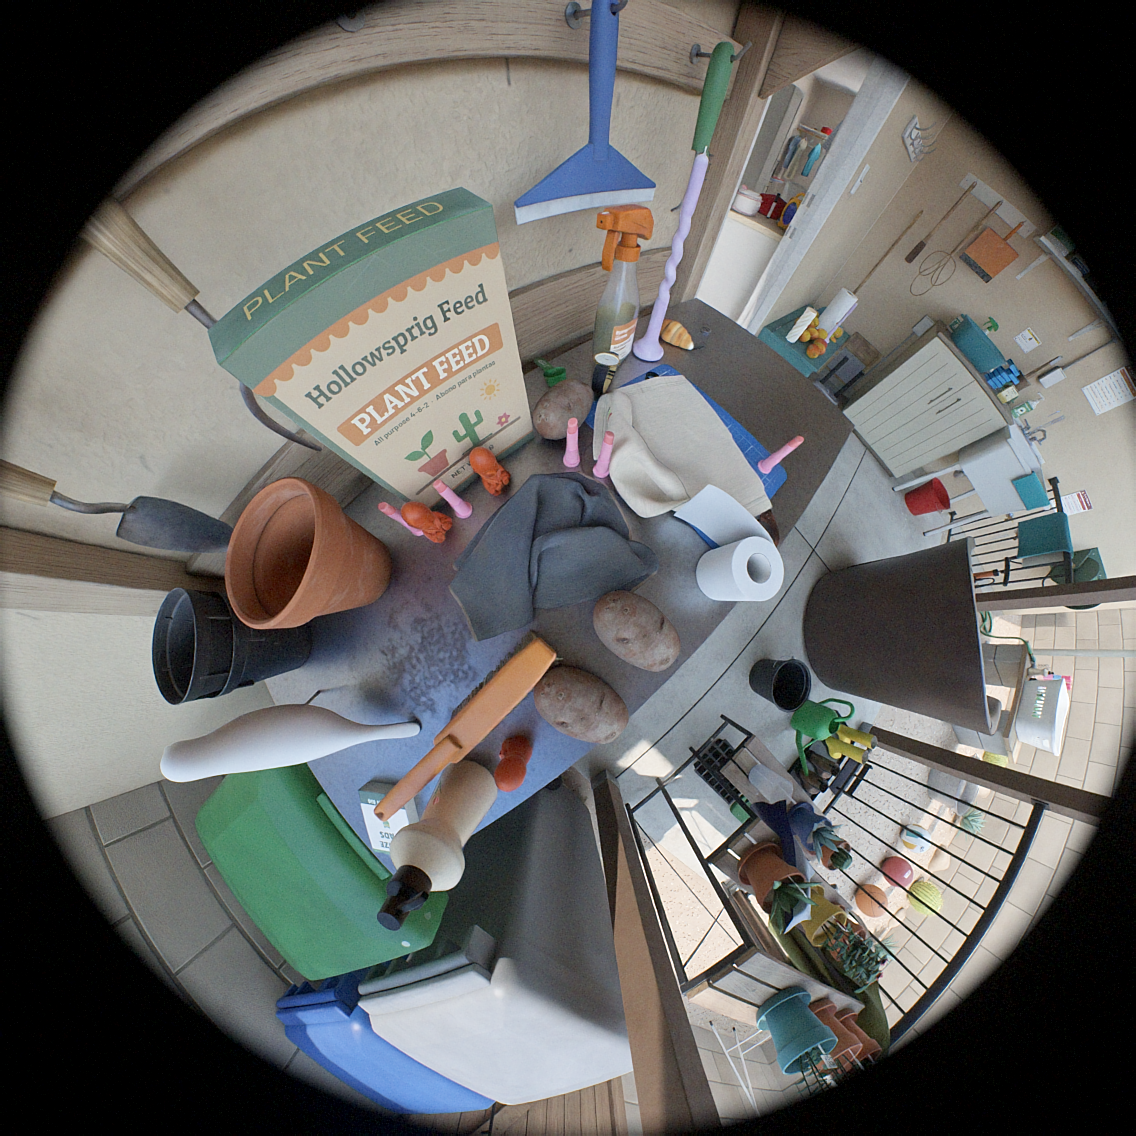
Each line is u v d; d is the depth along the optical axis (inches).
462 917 13.45
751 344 16.33
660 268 14.23
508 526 11.12
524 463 13.23
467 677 10.88
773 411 14.60
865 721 39.44
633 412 13.74
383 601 11.55
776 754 38.98
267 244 3.46
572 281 11.90
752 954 8.78
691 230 11.95
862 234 26.07
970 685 13.79
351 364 4.81
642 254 12.60
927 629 20.02
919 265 22.70
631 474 12.50
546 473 13.10
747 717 40.97
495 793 9.03
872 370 48.97
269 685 10.23
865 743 30.68
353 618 11.32
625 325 11.97
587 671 11.03
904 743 28.30
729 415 14.15
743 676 42.78
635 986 7.83
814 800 35.90
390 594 11.64
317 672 10.60
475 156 4.74
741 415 14.35
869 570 33.85
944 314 25.05
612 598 10.00
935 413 34.15
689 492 11.58
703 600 11.75
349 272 3.19
